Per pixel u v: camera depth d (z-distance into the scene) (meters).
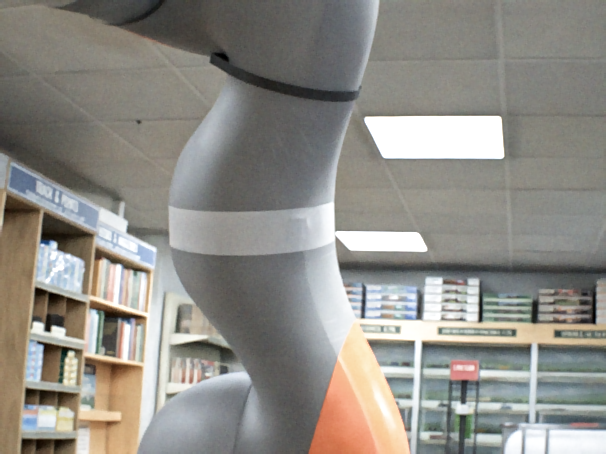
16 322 3.784
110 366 5.369
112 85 3.560
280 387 0.693
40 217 3.868
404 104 3.582
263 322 0.689
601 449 5.181
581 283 7.183
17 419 3.685
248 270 0.684
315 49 0.643
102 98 3.722
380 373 0.751
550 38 2.851
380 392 0.729
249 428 0.710
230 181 0.674
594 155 4.062
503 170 4.419
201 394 0.751
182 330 6.629
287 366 0.690
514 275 7.324
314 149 0.682
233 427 0.714
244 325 0.693
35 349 3.847
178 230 0.708
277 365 0.691
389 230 6.014
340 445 0.693
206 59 3.241
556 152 4.061
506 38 2.886
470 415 5.476
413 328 6.994
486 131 3.842
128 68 3.366
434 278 7.104
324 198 0.711
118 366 5.382
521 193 4.835
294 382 0.691
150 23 0.678
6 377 3.739
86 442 5.037
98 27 2.993
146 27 0.684
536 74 3.167
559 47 2.916
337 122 0.688
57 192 3.998
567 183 4.569
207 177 0.682
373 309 7.184
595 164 4.201
